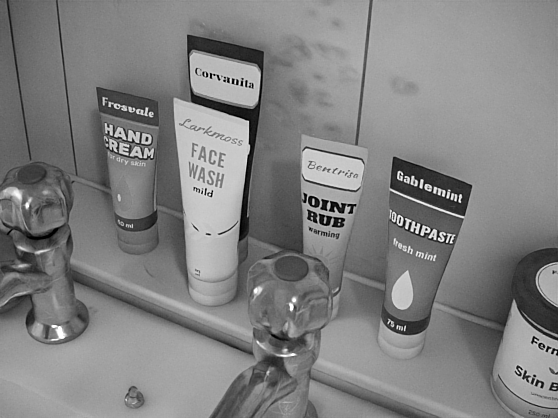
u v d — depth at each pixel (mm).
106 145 555
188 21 529
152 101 521
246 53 491
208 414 490
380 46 472
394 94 485
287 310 400
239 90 507
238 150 480
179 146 504
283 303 400
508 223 494
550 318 418
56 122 646
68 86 617
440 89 468
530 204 479
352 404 500
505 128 461
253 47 516
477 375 503
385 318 503
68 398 496
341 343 523
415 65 468
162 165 613
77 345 533
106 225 618
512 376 462
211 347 536
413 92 478
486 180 486
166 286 563
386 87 485
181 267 581
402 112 489
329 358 512
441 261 466
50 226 479
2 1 592
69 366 517
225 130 478
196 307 546
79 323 540
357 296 562
